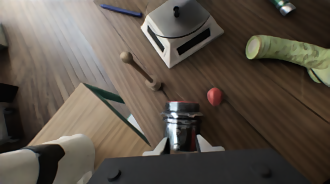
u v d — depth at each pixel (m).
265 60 0.192
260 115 0.175
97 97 0.452
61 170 0.311
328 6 0.192
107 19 0.288
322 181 0.148
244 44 0.205
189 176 0.053
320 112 0.163
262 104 0.178
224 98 0.193
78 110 0.456
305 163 0.154
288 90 0.176
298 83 0.175
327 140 0.156
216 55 0.210
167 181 0.052
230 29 0.216
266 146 0.165
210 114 0.190
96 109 0.440
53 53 1.609
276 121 0.170
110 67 0.252
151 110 0.211
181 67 0.218
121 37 0.266
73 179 0.331
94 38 0.281
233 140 0.175
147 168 0.061
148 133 0.203
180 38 0.195
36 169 0.269
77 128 0.438
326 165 0.151
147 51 0.242
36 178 0.266
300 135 0.161
